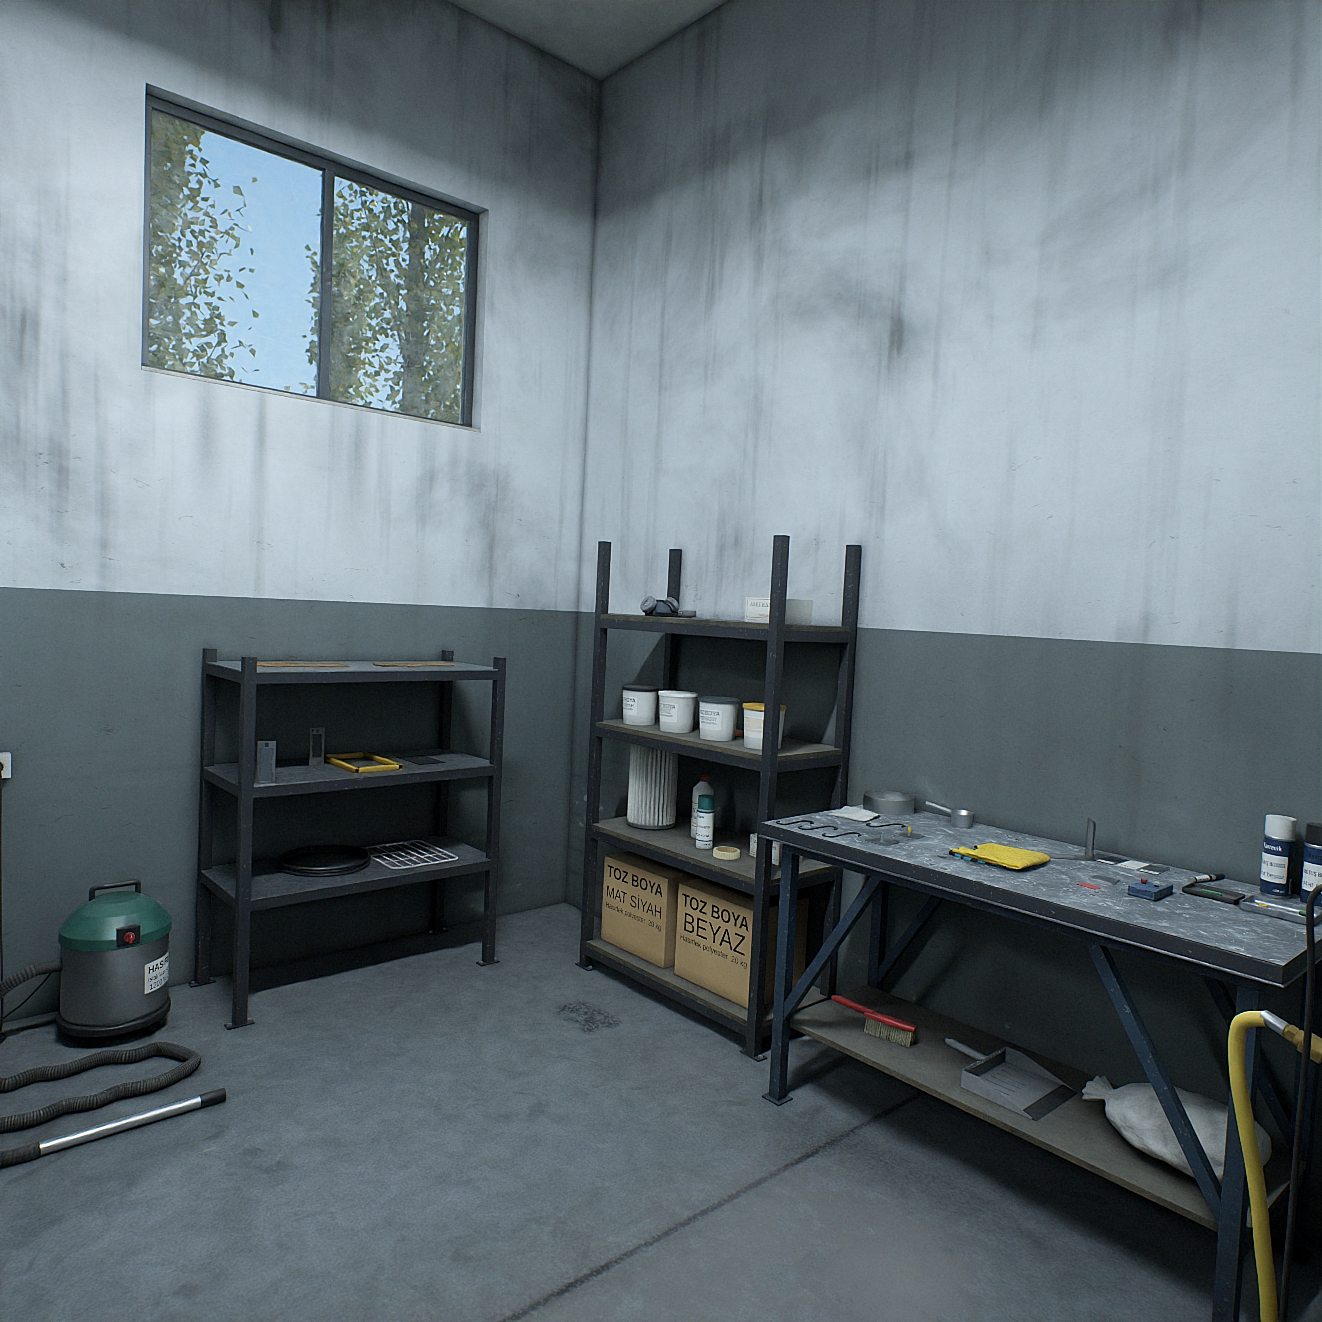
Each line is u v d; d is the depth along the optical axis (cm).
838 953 350.0
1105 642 276.9
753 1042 321.6
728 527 393.0
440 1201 238.2
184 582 350.5
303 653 381.9
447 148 407.9
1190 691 259.7
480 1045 322.1
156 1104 276.5
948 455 315.8
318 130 371.2
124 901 315.7
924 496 322.7
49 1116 264.5
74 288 321.2
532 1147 263.5
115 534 334.5
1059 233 287.5
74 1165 246.1
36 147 311.5
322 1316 198.8
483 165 419.9
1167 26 264.6
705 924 349.2
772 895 322.2
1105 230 277.2
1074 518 283.8
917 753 324.6
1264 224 246.6
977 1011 307.6
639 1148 265.5
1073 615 284.0
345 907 401.8
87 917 308.2
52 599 323.3
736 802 389.4
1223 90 254.0
